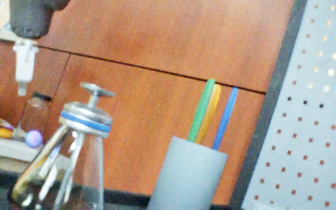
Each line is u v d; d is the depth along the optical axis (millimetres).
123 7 966
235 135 678
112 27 970
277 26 686
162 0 887
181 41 816
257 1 727
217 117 711
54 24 1147
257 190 567
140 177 781
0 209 253
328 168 512
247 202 571
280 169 554
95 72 960
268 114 584
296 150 548
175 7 855
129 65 915
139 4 932
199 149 394
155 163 768
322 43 566
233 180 656
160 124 788
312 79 561
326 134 527
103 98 915
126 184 799
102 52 966
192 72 775
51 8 892
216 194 668
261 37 700
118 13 971
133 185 787
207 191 398
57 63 1075
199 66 769
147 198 438
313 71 618
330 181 505
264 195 558
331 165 510
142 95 841
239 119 682
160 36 858
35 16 894
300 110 560
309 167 529
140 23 910
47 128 1020
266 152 575
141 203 433
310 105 553
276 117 581
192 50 791
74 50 1043
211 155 396
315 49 571
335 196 495
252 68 694
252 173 576
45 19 916
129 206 413
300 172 535
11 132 827
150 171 770
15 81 1196
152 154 779
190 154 395
